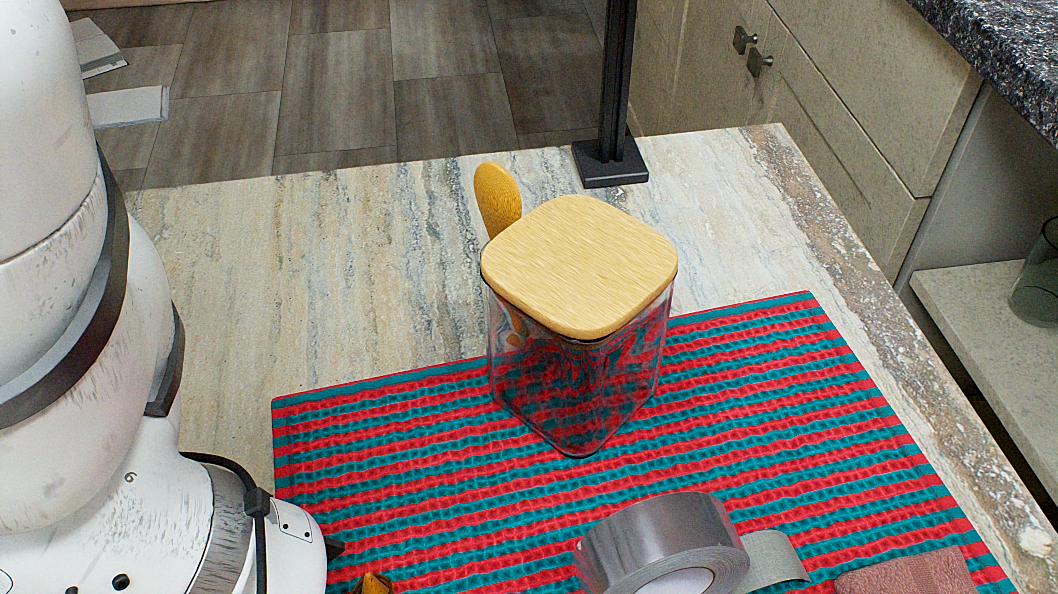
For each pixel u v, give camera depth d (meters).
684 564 0.410
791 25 1.031
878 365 0.596
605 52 0.681
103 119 2.138
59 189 0.194
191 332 0.622
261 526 0.359
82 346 0.220
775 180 0.747
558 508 0.514
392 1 2.616
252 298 0.646
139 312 0.275
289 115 2.168
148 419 0.354
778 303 0.636
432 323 0.627
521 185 0.744
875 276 0.660
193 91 2.252
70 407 0.238
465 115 2.164
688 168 0.760
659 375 0.587
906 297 0.897
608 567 0.408
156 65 2.349
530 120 2.147
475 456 0.541
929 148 0.772
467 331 0.621
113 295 0.230
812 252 0.680
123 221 0.239
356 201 0.729
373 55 2.382
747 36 1.125
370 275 0.664
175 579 0.336
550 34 2.463
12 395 0.207
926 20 0.718
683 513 0.413
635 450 0.543
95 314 0.219
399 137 2.096
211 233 0.700
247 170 2.003
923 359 0.599
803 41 1.003
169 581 0.334
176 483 0.348
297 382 0.588
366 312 0.635
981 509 0.515
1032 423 0.729
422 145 2.072
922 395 0.577
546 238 0.495
